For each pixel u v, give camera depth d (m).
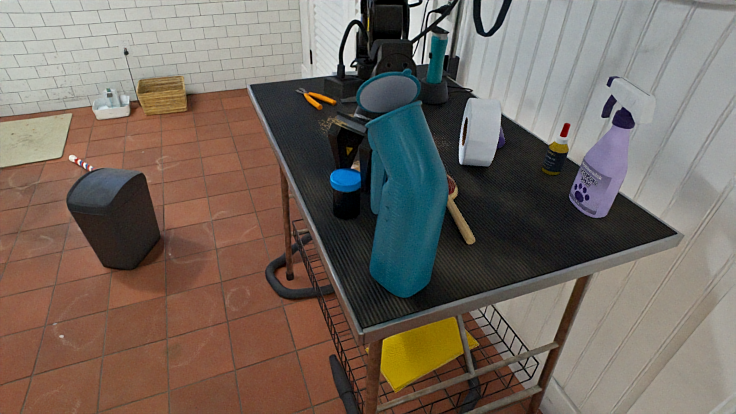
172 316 1.552
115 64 2.854
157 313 1.562
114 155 2.436
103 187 1.575
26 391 1.321
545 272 0.657
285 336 1.489
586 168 0.749
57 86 2.808
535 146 0.972
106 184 1.587
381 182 0.589
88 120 2.777
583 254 0.690
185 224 1.963
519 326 1.339
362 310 0.591
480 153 0.830
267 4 2.973
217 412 1.277
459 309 0.613
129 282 1.678
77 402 1.293
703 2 0.696
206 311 1.571
